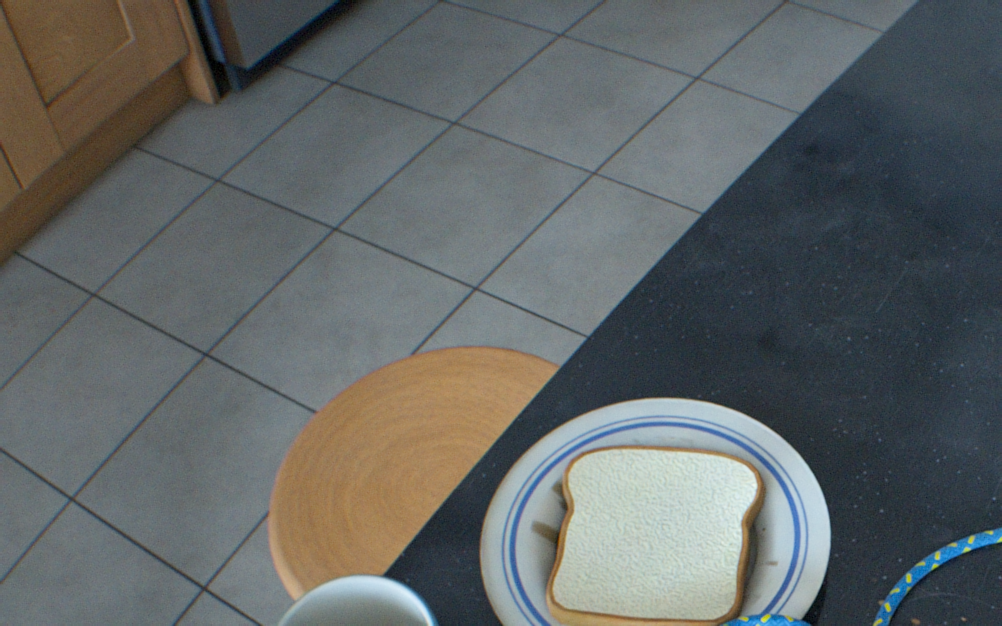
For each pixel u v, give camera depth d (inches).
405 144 84.78
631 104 87.96
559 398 28.44
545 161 84.26
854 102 34.61
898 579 26.59
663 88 89.12
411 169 83.38
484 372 42.31
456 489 27.00
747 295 30.40
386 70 89.41
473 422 41.31
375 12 93.70
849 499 27.53
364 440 40.65
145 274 77.32
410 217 80.83
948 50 36.29
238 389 72.57
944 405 29.04
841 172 32.96
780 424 28.44
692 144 85.87
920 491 27.76
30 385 71.97
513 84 88.77
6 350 73.42
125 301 75.99
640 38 92.42
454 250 79.35
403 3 94.42
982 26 37.12
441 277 78.03
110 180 82.31
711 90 89.25
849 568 26.64
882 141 33.76
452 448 40.75
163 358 73.56
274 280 77.36
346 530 38.82
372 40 91.55
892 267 31.21
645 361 29.14
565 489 26.16
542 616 24.81
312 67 89.58
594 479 26.35
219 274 77.50
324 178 82.67
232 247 78.84
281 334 74.97
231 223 80.06
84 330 74.54
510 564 25.38
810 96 89.49
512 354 42.70
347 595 21.67
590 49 91.41
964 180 33.13
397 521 39.16
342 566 38.10
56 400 71.44
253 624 64.50
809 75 90.85
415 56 90.43
